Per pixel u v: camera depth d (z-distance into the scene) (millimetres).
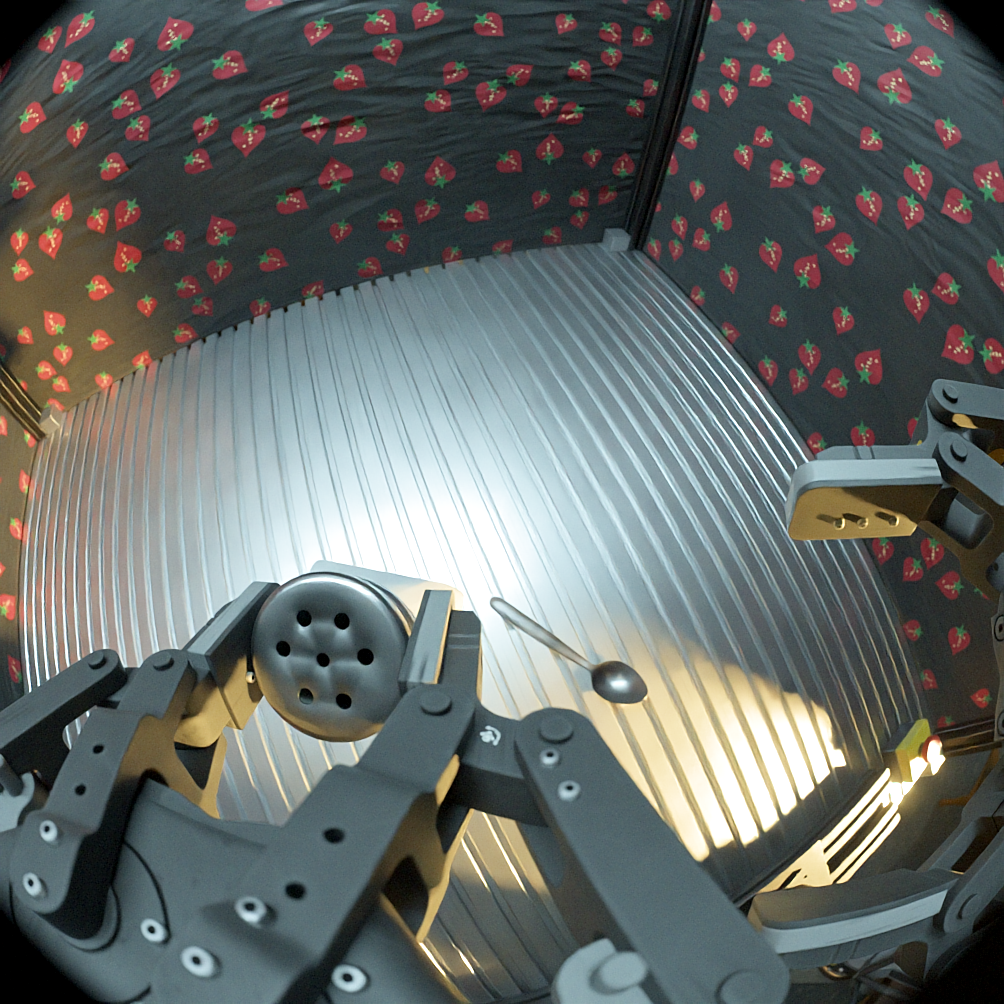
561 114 504
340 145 441
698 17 320
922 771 315
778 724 386
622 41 388
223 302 566
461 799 61
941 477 59
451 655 85
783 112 343
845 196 341
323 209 520
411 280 695
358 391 556
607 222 740
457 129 485
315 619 88
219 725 71
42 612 352
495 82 428
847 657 423
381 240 614
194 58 215
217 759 65
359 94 381
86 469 466
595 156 594
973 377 269
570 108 497
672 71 428
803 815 331
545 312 655
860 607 456
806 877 246
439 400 557
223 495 471
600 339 635
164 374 559
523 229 698
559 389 580
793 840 310
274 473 491
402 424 550
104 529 428
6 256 229
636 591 457
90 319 429
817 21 178
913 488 62
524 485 508
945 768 837
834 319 453
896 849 701
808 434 573
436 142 494
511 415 553
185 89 248
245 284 562
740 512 513
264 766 335
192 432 510
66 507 433
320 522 480
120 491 457
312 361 594
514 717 399
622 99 494
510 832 330
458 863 310
